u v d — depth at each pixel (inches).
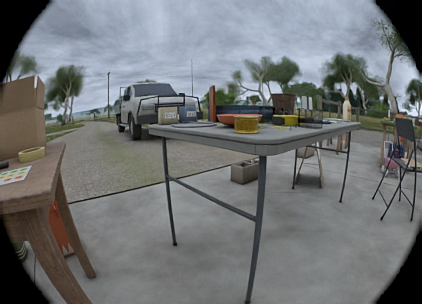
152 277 34.36
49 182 9.34
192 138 27.63
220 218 59.56
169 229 53.44
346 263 32.24
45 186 8.65
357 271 28.44
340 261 33.57
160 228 53.73
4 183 7.86
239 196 74.86
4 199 6.01
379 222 43.25
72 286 10.33
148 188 83.44
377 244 34.25
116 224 53.79
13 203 6.48
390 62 541.86
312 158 125.47
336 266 32.42
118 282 31.16
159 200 72.13
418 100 1228.50
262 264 38.26
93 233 47.25
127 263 37.67
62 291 9.58
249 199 71.89
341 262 33.13
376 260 28.98
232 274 35.97
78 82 1148.07
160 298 28.80
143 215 60.62
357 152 138.17
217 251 44.00
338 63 1203.89
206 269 37.78
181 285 32.80
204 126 30.87
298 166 109.24
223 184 87.56
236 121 22.65
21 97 15.72
